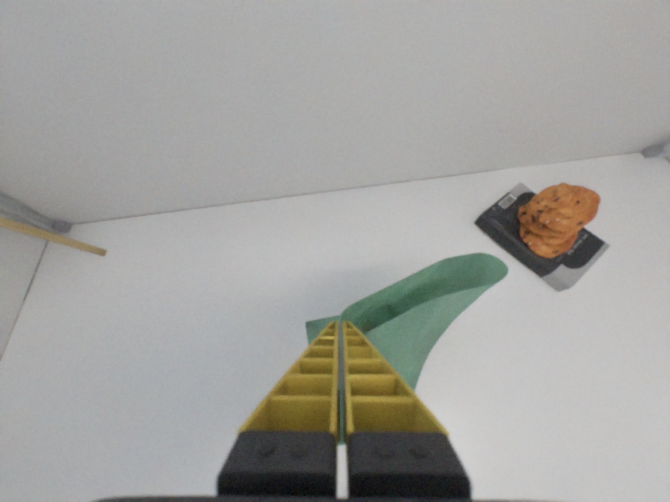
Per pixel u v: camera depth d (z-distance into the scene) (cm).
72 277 45.9
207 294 43.2
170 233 48.7
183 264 45.8
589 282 40.7
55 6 22.9
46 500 32.6
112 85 29.3
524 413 33.9
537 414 33.8
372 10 25.9
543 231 37.4
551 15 28.1
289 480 5.7
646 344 36.6
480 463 32.0
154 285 44.4
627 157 50.7
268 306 41.8
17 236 44.7
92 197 44.9
